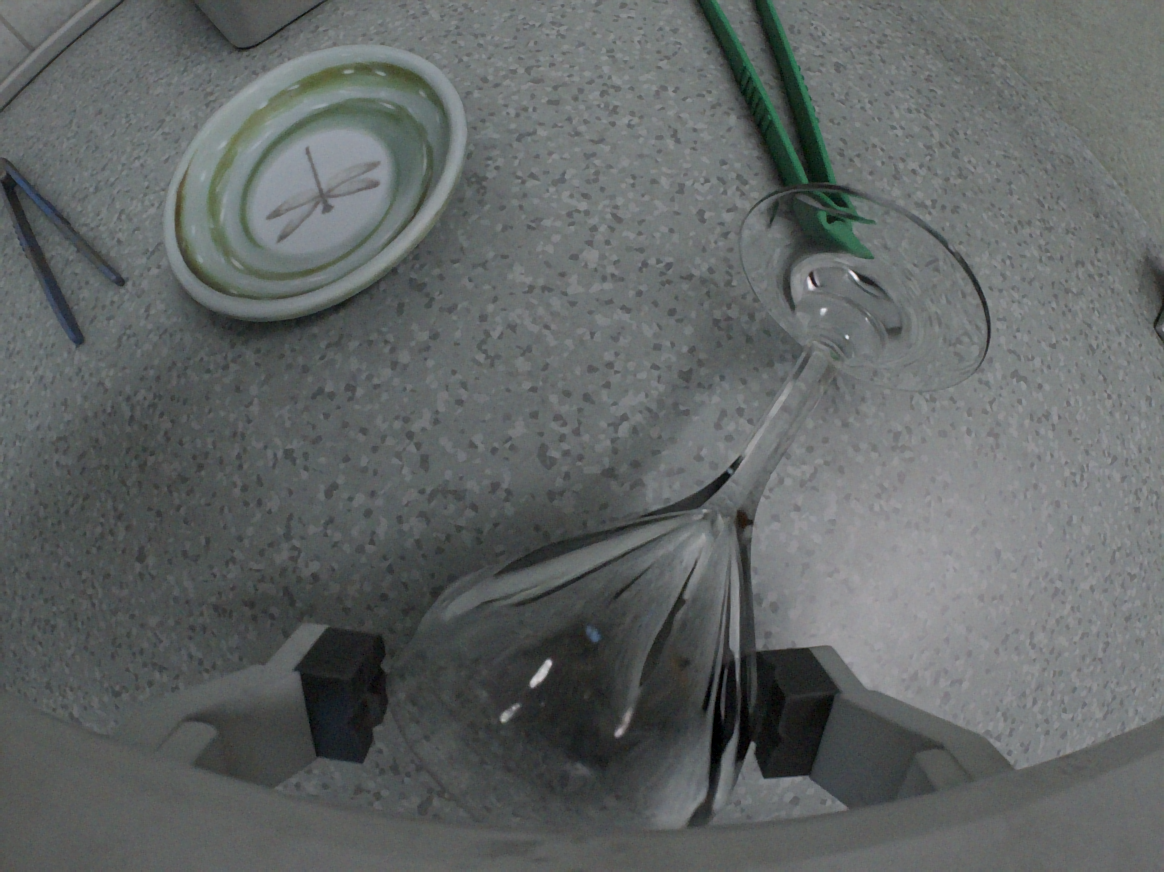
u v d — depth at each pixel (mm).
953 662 127
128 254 152
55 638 126
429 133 144
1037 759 119
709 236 151
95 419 140
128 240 153
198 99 166
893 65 168
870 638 129
